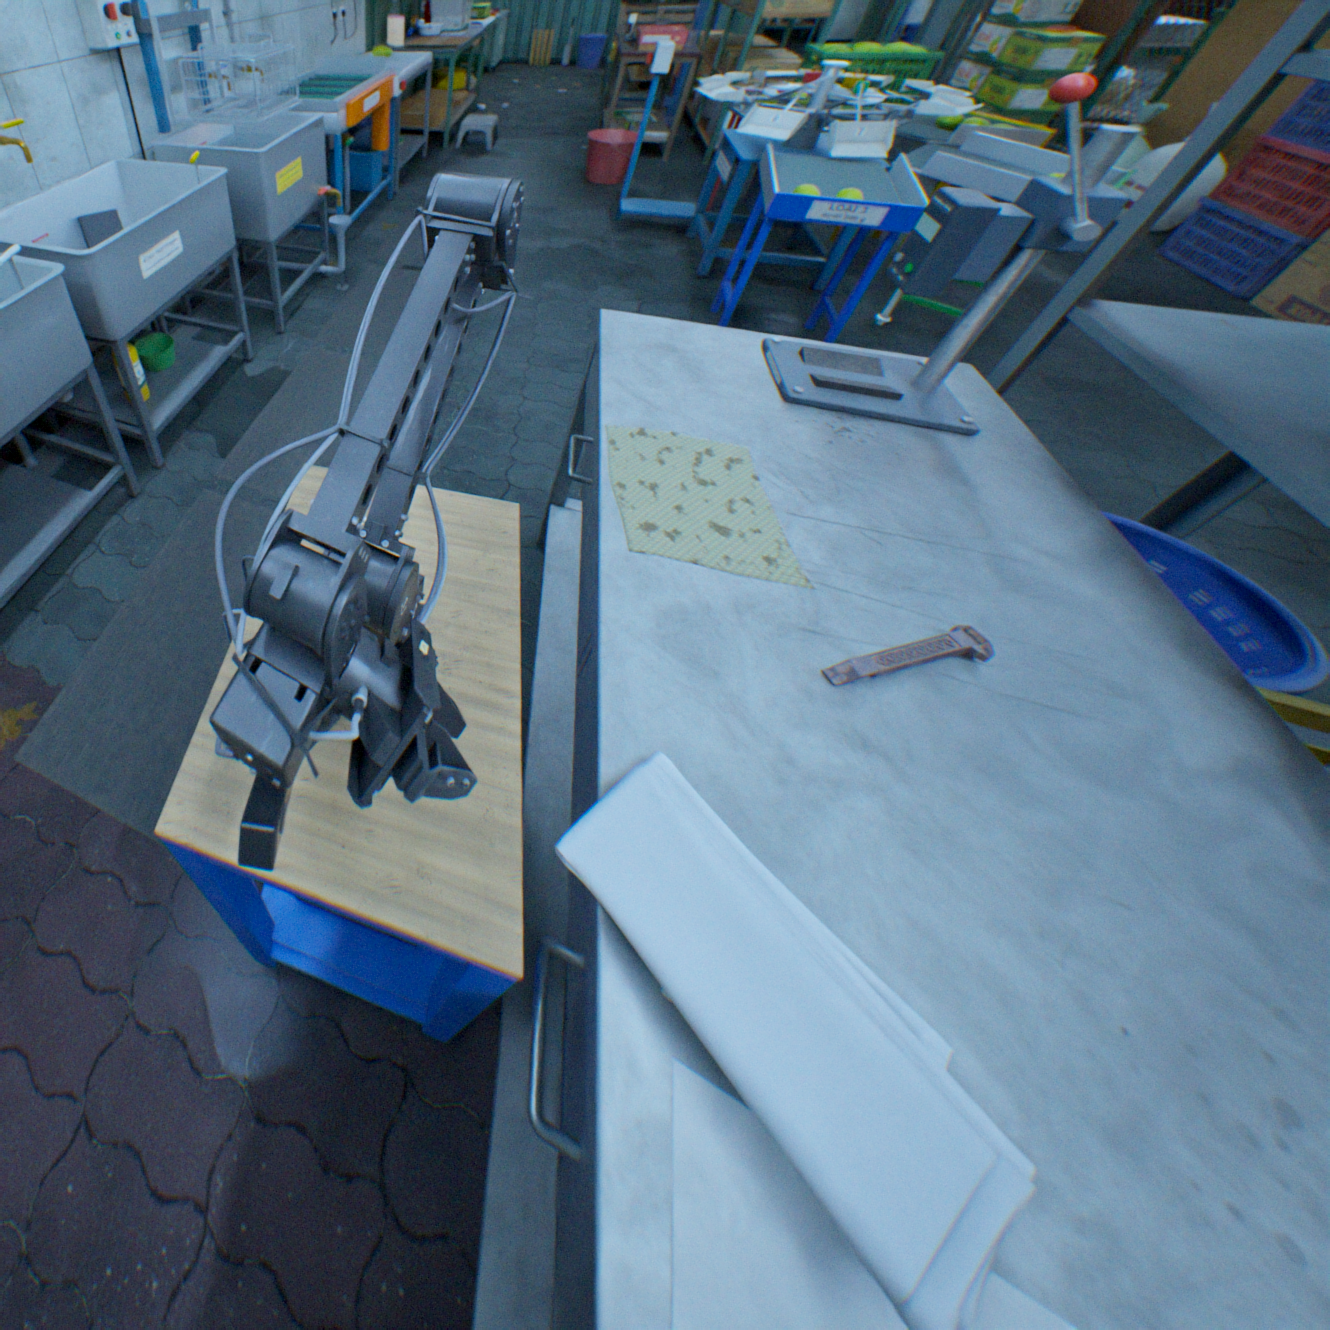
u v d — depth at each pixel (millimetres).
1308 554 1447
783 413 879
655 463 807
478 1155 785
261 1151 796
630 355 1021
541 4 7752
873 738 521
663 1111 361
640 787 475
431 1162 782
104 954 964
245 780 531
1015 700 540
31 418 1347
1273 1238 316
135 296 1599
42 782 1175
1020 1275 311
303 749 343
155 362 2050
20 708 1296
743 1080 338
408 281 2890
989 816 471
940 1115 313
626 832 451
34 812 1133
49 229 1856
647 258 2978
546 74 7422
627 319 1119
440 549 547
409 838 490
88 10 1897
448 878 468
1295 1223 320
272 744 353
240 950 960
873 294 2575
